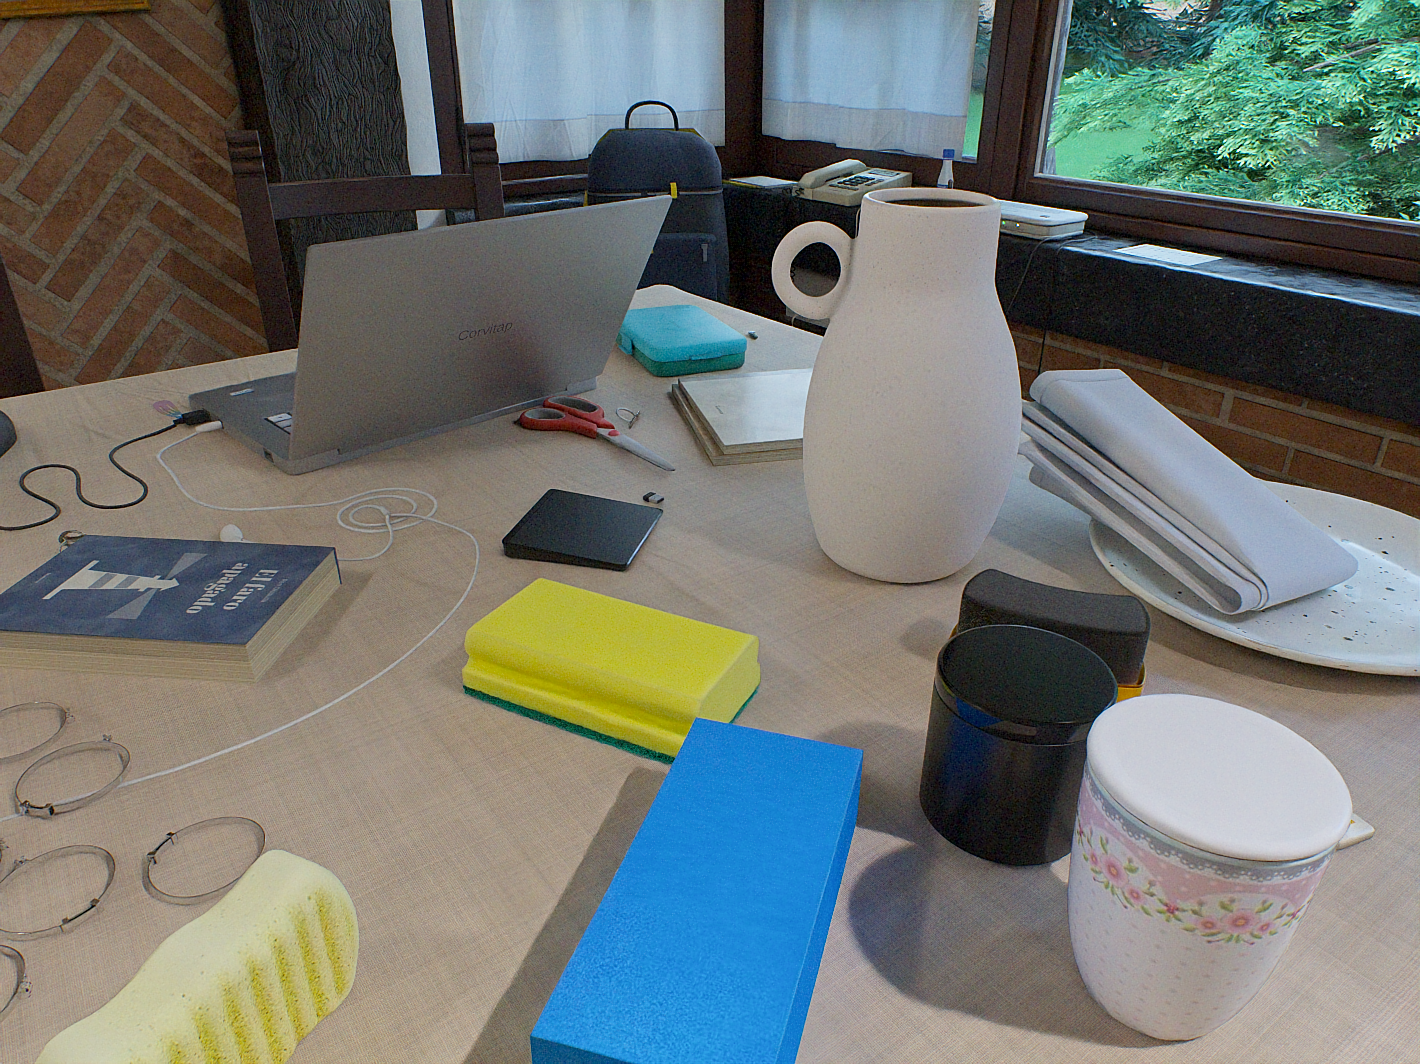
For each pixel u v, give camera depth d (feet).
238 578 2.092
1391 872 1.502
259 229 5.349
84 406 3.295
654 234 3.002
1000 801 1.452
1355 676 1.956
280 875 1.193
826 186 7.388
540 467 2.860
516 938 1.390
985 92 6.800
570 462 2.894
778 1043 1.085
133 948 1.373
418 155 6.804
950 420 2.015
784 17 7.870
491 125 5.644
